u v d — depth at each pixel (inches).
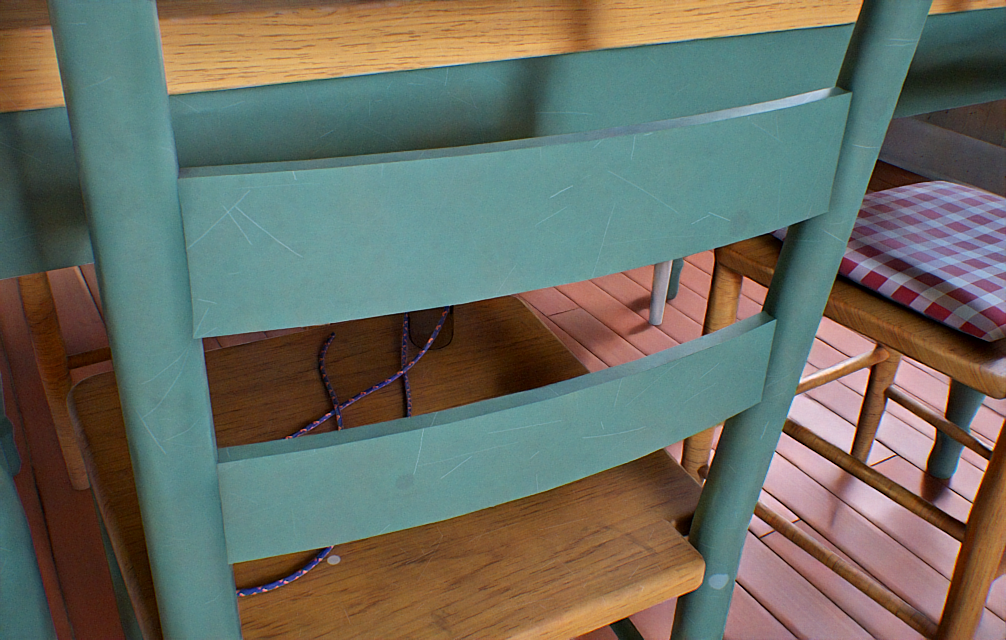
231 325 12.85
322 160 12.42
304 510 15.54
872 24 15.90
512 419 16.35
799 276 18.71
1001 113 92.91
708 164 15.04
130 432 13.45
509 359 30.87
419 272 13.43
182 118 22.19
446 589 21.74
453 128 26.18
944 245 37.73
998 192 94.49
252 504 15.17
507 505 24.43
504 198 13.41
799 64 32.18
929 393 62.61
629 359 65.07
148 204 11.21
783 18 27.87
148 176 11.02
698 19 26.20
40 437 54.80
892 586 46.70
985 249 37.50
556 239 14.17
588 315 70.47
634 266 15.23
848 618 44.72
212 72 19.96
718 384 19.08
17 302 68.97
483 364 30.53
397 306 13.58
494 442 16.43
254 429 26.94
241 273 12.52
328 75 21.33
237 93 22.60
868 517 51.25
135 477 14.10
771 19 27.63
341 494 15.64
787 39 31.34
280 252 12.53
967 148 96.32
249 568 22.10
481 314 33.52
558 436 17.08
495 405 16.27
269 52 20.39
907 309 35.10
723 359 18.78
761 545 48.97
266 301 12.83
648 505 24.64
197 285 12.42
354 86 24.08
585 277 14.78
